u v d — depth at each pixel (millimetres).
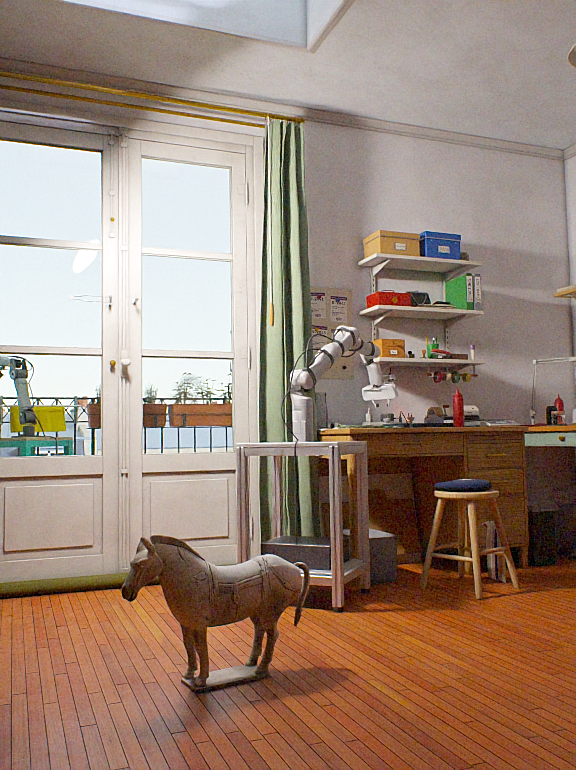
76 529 3448
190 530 3650
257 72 3604
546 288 4591
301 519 3614
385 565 3416
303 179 3735
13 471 3360
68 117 3554
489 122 4227
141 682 2064
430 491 3896
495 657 2237
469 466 3615
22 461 3378
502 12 3129
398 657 2254
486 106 4021
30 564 3358
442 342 4274
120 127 3649
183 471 3667
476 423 3799
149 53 3409
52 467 3425
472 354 4119
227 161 3866
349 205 4112
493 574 3419
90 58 3445
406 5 3065
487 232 4454
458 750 1581
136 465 3568
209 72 3595
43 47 3341
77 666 2221
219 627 2653
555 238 4649
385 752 1578
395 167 4244
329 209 4063
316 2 3251
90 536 3469
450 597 3079
